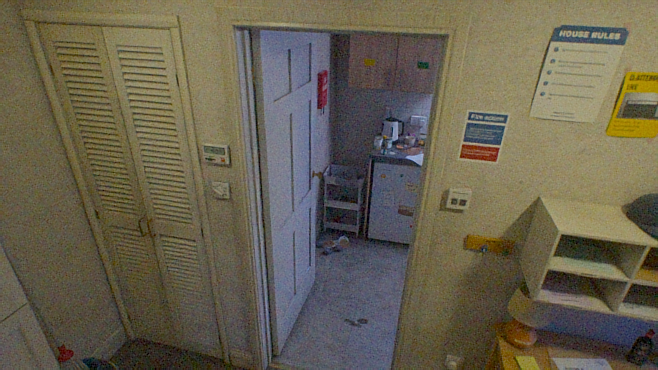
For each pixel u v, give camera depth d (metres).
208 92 1.561
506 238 1.532
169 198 1.891
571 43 1.173
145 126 1.739
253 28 1.444
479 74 1.280
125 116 1.721
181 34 1.472
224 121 1.605
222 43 1.432
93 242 2.154
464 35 1.221
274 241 2.041
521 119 1.312
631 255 1.224
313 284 3.065
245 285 2.007
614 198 1.357
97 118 1.772
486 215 1.508
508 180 1.421
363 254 3.446
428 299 1.773
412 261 1.679
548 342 1.607
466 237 1.575
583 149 1.307
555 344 1.599
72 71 1.689
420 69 3.099
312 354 2.459
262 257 1.989
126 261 2.194
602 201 1.372
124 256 2.178
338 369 2.364
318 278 3.132
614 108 1.228
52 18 1.566
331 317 2.751
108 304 2.334
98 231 2.109
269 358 2.355
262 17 1.353
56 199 1.889
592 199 1.377
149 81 1.627
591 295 1.357
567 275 1.453
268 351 2.324
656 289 1.395
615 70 1.171
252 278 1.979
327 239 3.646
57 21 1.572
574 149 1.315
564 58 1.194
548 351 1.557
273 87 1.758
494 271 1.616
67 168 1.926
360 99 3.646
